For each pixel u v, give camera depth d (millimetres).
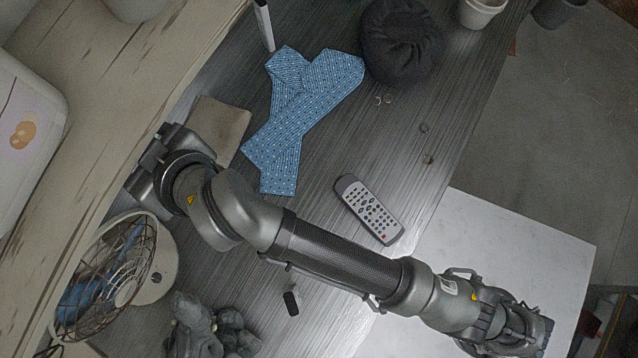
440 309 386
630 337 1128
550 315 848
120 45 372
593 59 1868
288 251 340
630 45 1901
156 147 383
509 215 900
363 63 863
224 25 380
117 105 358
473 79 865
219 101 840
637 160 1746
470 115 846
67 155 347
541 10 1806
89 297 505
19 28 381
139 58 368
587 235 1663
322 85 846
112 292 578
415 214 800
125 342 738
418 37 778
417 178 815
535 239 887
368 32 785
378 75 827
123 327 745
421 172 818
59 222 333
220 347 590
